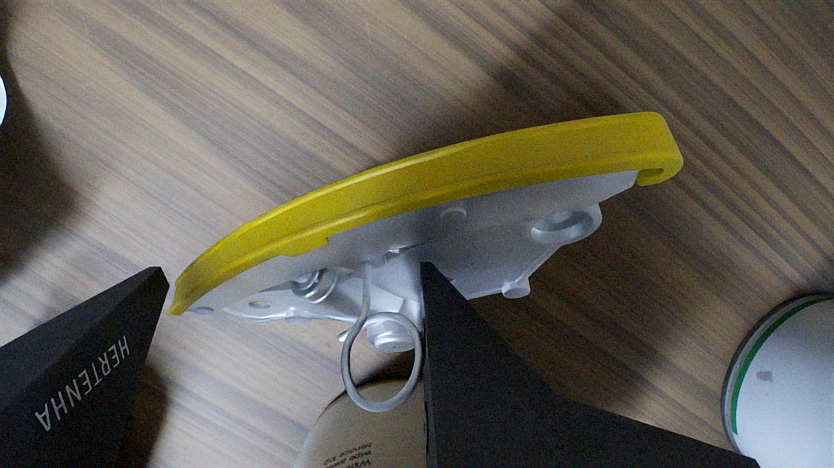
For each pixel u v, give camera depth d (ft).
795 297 0.582
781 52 0.522
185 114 0.490
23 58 0.466
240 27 0.478
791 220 0.562
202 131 0.495
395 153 0.514
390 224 0.242
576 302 0.560
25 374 0.195
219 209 0.511
